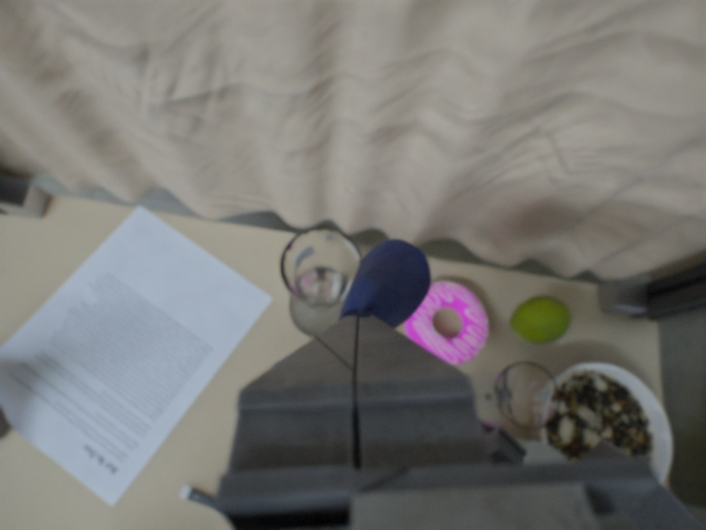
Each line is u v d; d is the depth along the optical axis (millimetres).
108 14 284
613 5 247
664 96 296
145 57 319
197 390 525
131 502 487
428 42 292
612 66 296
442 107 347
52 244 561
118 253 565
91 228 572
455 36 289
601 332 592
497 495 77
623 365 581
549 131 368
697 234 462
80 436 501
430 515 76
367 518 76
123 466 496
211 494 496
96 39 313
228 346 543
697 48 262
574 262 570
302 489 80
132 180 549
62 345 527
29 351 522
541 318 527
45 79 377
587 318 596
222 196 537
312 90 339
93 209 579
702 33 255
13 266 549
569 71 298
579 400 521
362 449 88
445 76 322
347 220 563
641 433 523
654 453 517
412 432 90
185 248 574
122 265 561
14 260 551
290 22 276
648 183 405
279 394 96
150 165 533
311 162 439
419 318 539
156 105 368
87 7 283
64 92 397
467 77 306
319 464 87
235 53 327
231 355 541
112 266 559
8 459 489
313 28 283
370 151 406
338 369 108
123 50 312
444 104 343
